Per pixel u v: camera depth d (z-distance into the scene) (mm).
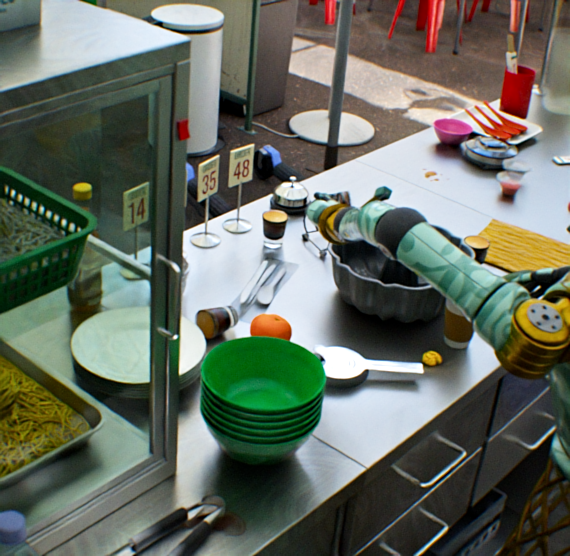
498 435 1868
